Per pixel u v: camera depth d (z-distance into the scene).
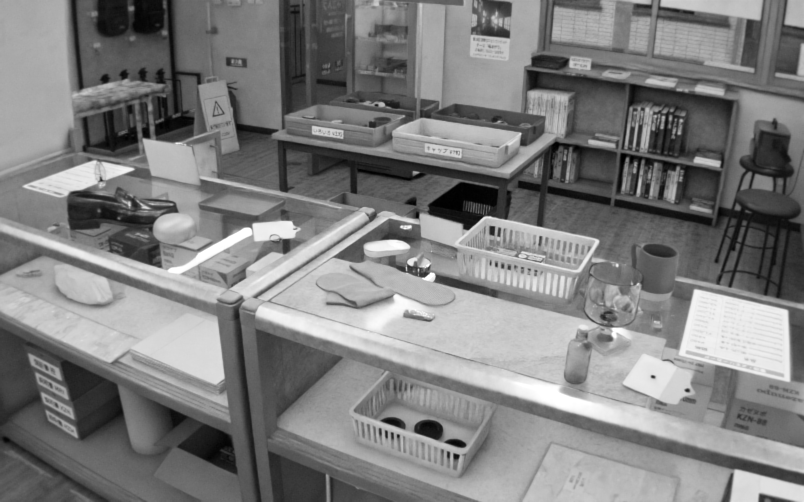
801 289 3.511
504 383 1.138
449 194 3.451
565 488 1.320
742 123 4.222
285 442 1.462
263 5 5.542
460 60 4.966
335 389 1.639
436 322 1.308
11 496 1.996
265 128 6.002
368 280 1.459
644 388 1.110
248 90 5.938
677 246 3.999
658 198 4.508
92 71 5.368
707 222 4.329
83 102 3.111
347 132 3.119
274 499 1.549
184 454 1.921
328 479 1.547
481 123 3.230
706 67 4.245
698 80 4.256
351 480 1.392
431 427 1.509
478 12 4.764
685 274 3.651
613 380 1.141
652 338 1.267
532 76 4.645
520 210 4.457
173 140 5.829
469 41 4.879
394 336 1.258
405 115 3.403
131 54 5.705
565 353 1.217
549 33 4.656
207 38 5.932
